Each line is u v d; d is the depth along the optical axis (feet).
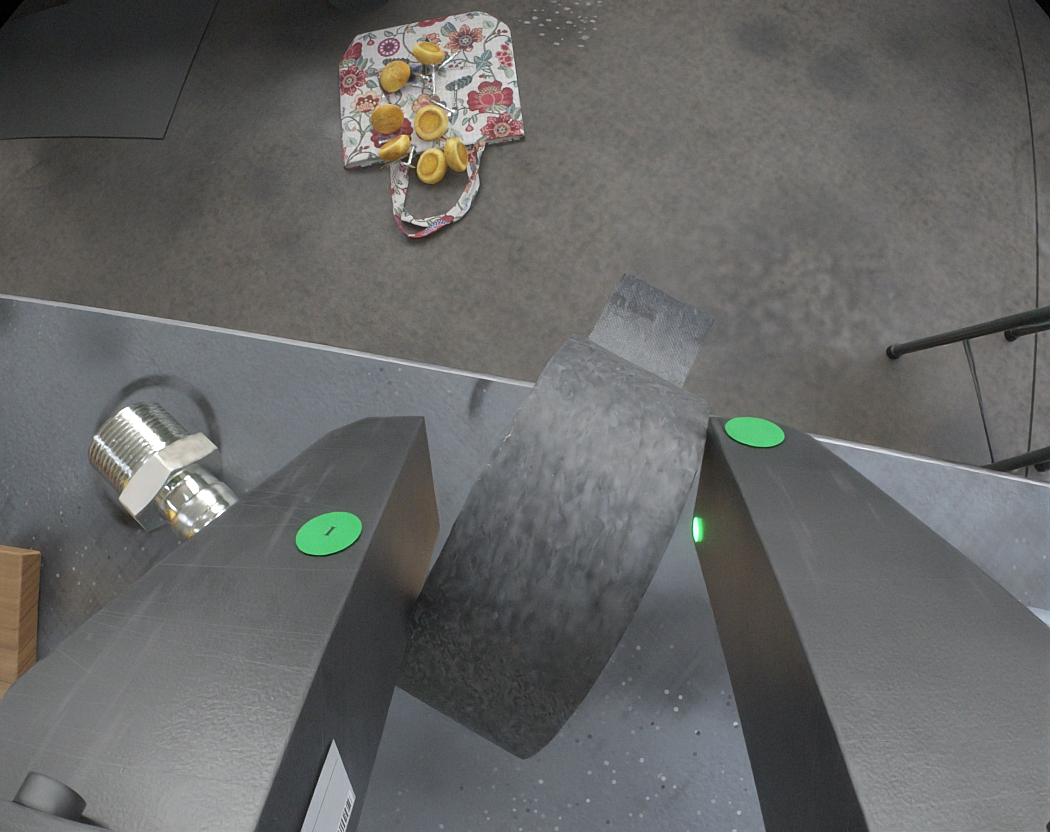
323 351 0.926
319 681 0.184
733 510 0.267
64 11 4.698
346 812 0.200
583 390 0.305
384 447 0.296
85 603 0.915
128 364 0.955
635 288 0.533
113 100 4.463
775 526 0.235
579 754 0.828
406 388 0.908
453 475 0.887
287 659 0.186
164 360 0.949
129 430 0.785
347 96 4.209
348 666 0.210
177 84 4.413
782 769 0.195
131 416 0.795
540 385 0.299
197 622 0.200
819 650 0.182
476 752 0.839
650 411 0.311
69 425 0.953
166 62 4.455
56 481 0.944
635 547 0.270
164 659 0.185
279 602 0.207
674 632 0.836
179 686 0.176
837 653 0.181
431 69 4.171
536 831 0.820
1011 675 0.168
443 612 0.278
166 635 0.194
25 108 4.575
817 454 0.280
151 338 0.956
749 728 0.234
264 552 0.231
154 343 0.954
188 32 4.473
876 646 0.182
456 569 0.273
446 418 0.898
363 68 4.223
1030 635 0.180
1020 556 0.803
